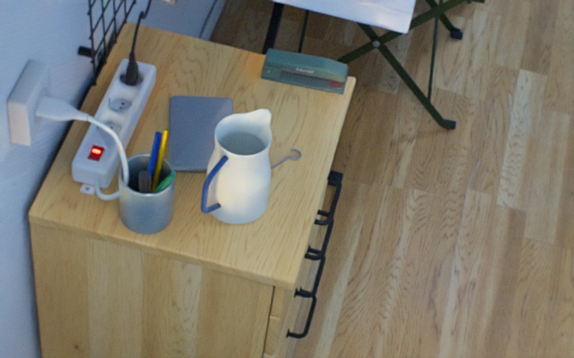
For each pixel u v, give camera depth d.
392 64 2.768
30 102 1.632
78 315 1.995
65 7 1.787
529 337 2.553
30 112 1.643
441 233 2.705
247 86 2.022
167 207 1.779
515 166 2.855
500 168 2.846
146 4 2.296
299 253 1.815
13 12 1.568
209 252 1.798
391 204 2.742
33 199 1.874
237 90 2.013
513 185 2.817
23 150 1.759
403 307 2.568
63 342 2.070
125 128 1.880
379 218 2.713
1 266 1.798
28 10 1.625
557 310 2.605
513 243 2.708
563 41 3.147
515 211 2.768
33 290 2.011
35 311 2.059
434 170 2.821
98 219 1.816
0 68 1.572
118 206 1.835
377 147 2.847
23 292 1.954
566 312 2.604
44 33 1.718
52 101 1.678
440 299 2.591
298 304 2.374
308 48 3.033
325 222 1.938
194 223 1.830
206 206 1.757
